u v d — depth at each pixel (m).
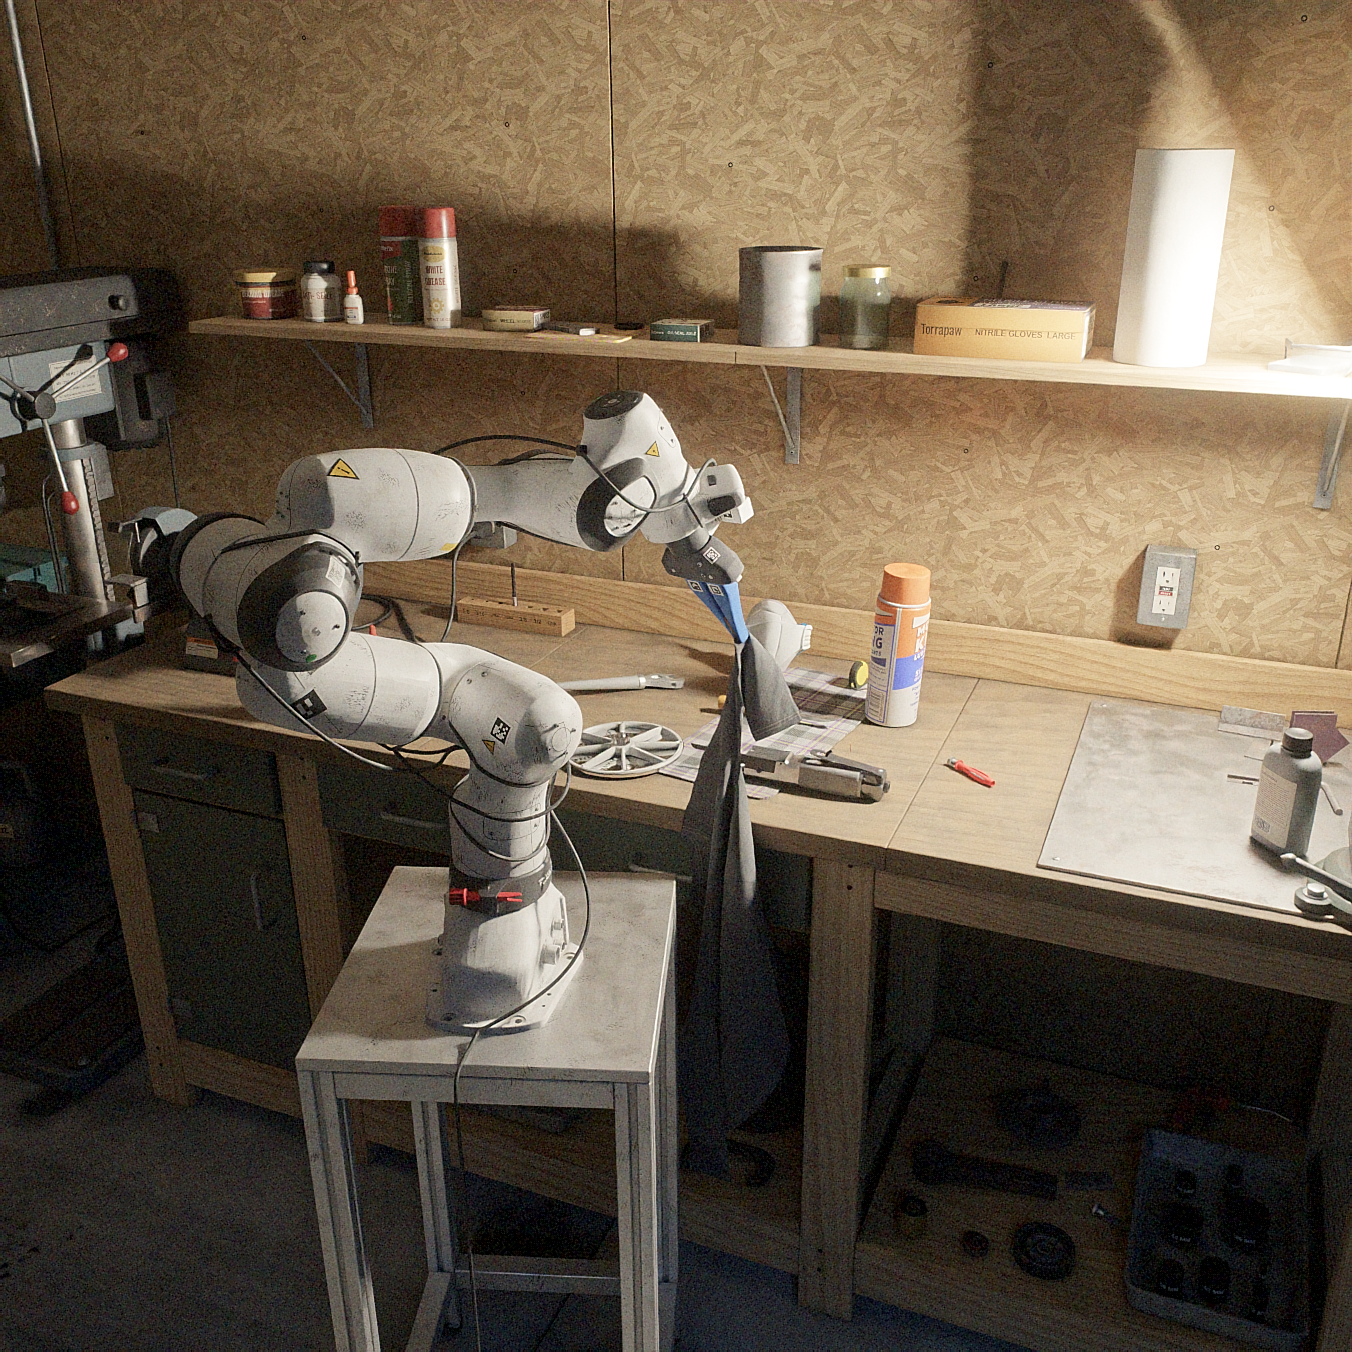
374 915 1.708
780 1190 2.160
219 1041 2.496
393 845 2.522
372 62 2.323
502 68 2.236
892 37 1.985
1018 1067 2.441
